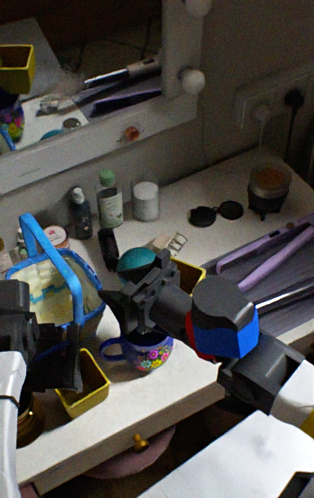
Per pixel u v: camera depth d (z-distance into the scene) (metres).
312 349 1.284
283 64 1.368
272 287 1.242
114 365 1.157
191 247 1.321
